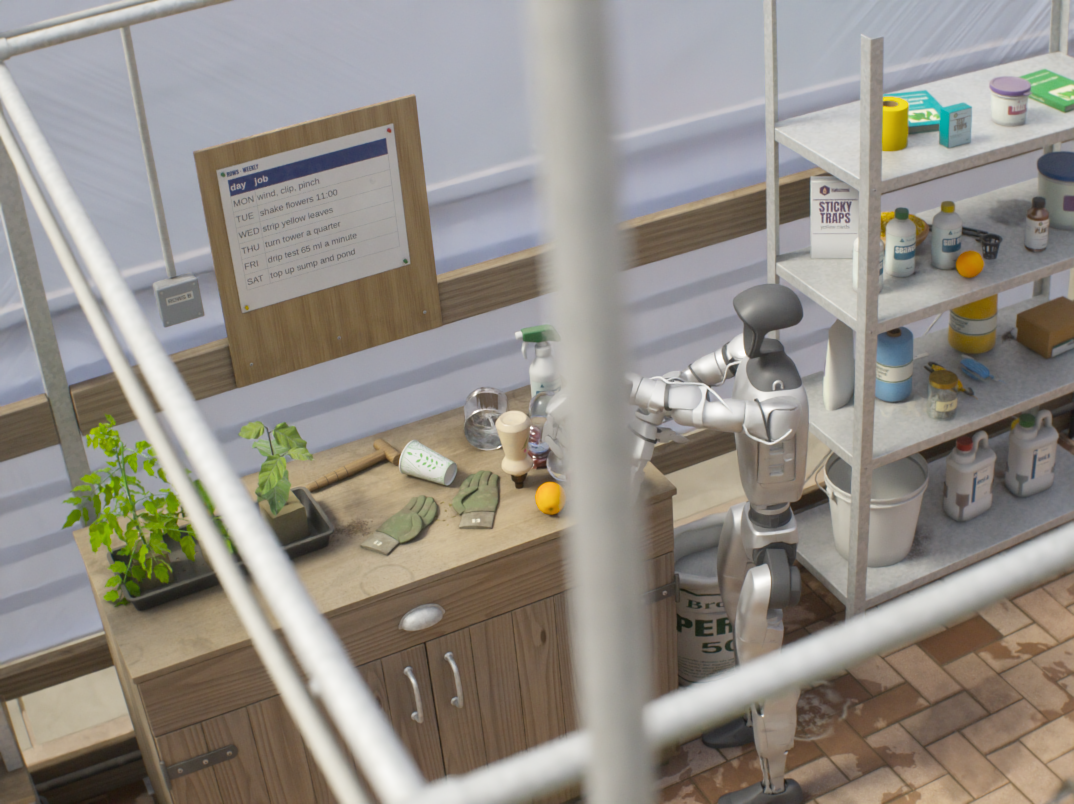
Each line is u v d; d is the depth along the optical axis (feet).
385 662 11.022
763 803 12.492
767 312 10.586
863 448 12.833
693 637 13.448
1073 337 14.071
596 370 1.961
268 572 4.652
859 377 12.536
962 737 13.034
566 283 1.907
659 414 11.029
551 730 12.047
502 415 11.372
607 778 2.326
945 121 12.011
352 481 11.838
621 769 2.310
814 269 13.094
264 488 10.705
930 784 12.621
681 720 3.875
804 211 13.540
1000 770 12.679
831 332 13.235
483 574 11.056
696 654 13.537
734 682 3.944
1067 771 12.567
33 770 12.748
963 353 14.221
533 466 11.799
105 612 10.716
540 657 11.650
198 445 5.247
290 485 10.884
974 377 13.813
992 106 12.420
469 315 12.518
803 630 14.351
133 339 5.914
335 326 11.980
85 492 11.750
